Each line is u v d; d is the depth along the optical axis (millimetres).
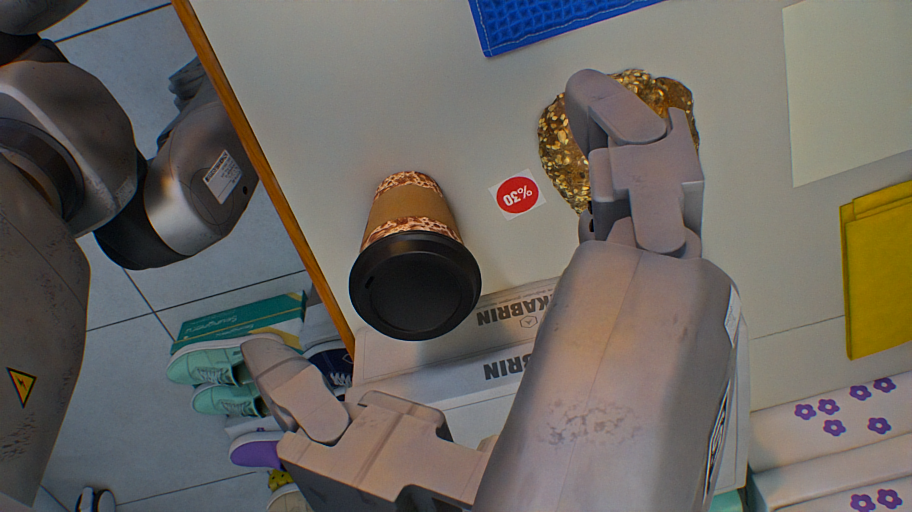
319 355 1341
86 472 1856
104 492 1869
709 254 582
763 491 634
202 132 660
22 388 359
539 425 132
